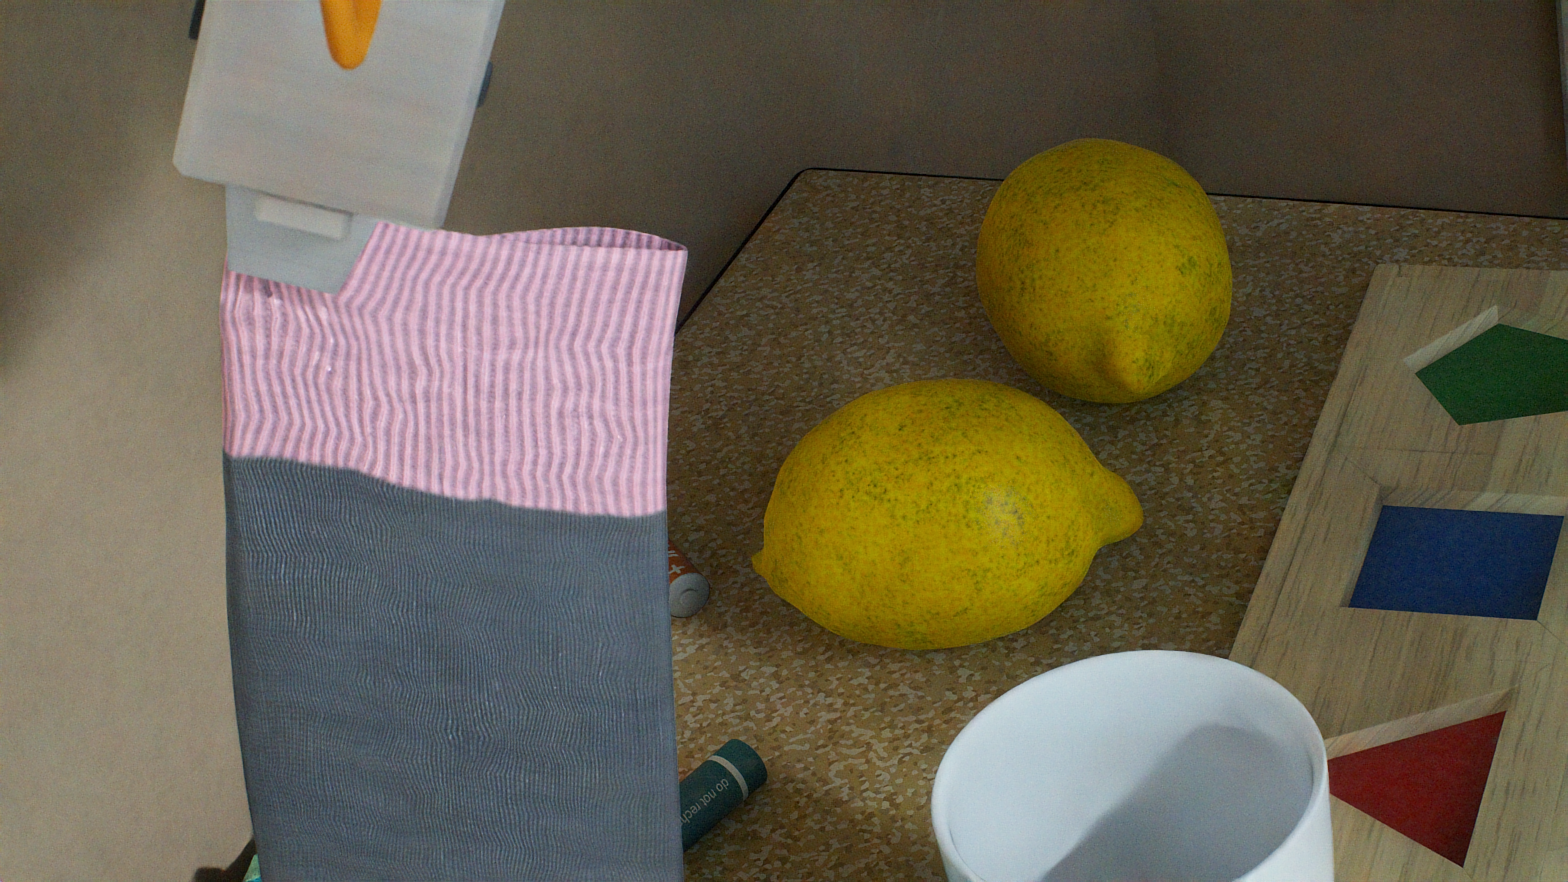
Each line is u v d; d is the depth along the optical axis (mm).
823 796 838
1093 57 1421
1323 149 1492
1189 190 939
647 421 482
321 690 500
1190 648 861
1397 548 872
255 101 374
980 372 986
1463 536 872
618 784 511
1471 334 946
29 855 799
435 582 488
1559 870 753
